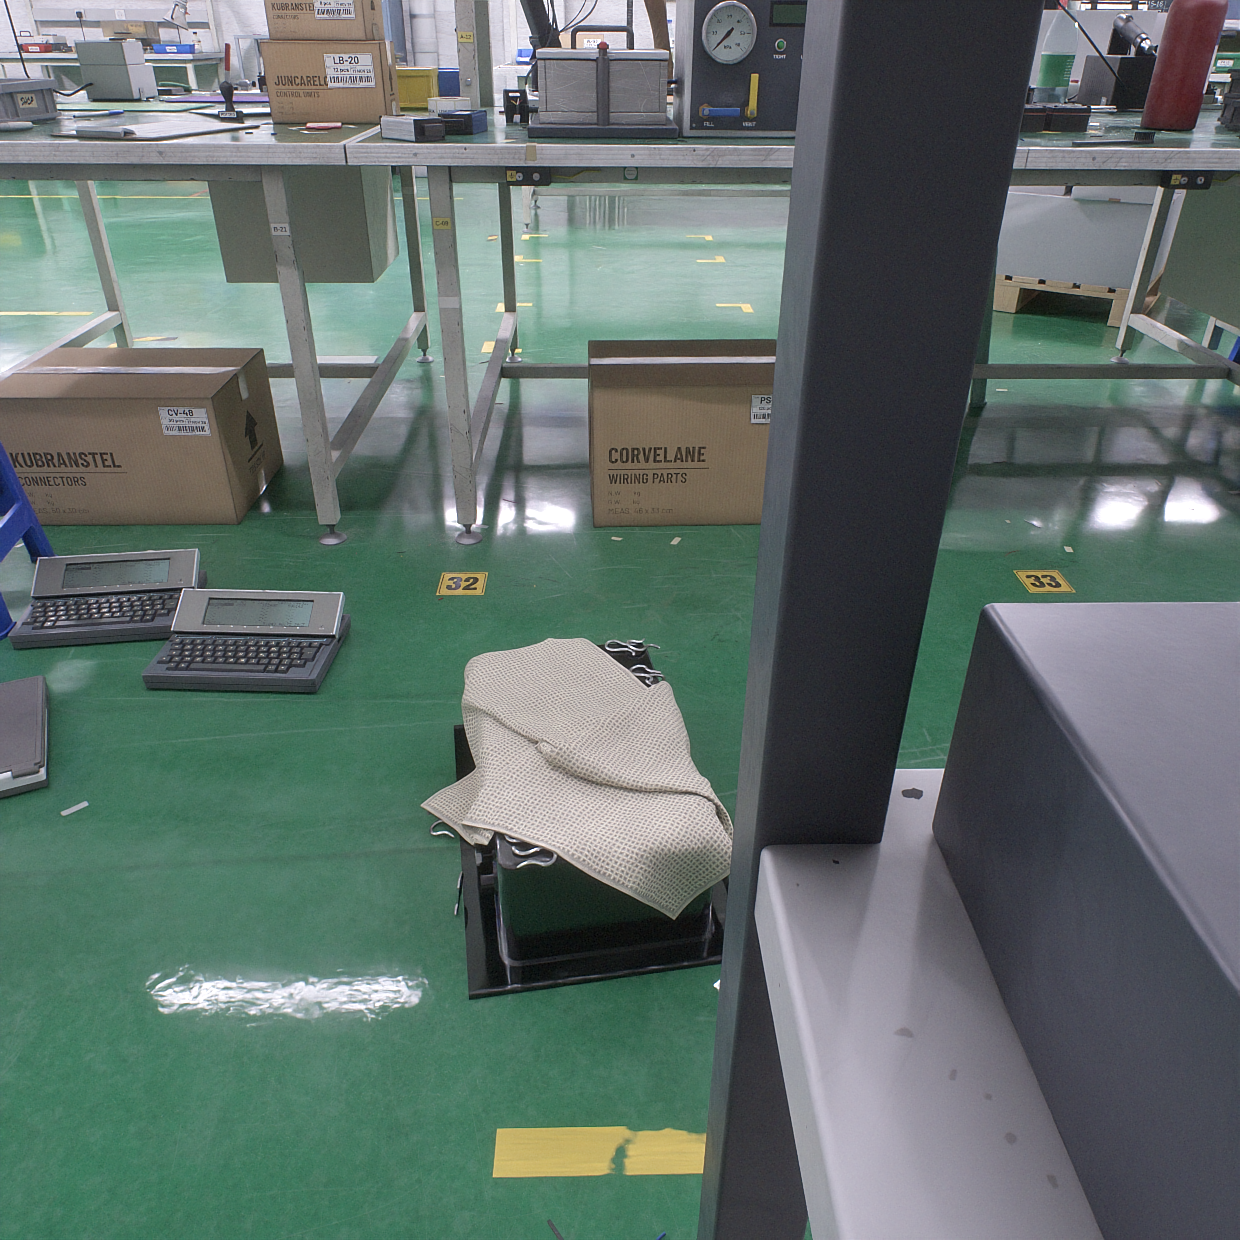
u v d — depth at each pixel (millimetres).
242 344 3508
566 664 1448
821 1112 206
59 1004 1139
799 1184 360
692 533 2218
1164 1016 162
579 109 1845
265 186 1787
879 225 190
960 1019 225
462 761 1516
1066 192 3797
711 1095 381
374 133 1883
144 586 1892
